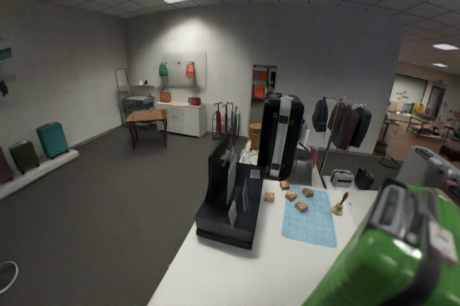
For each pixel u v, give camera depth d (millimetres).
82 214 1674
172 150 3489
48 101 2515
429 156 1343
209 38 3614
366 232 240
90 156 2964
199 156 3322
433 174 1252
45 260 1024
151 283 1128
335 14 2743
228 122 4188
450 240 161
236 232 664
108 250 1336
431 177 1268
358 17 2622
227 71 3768
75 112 3146
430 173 1269
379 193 357
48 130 2281
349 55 2931
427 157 1351
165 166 2912
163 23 3762
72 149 2849
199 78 3975
